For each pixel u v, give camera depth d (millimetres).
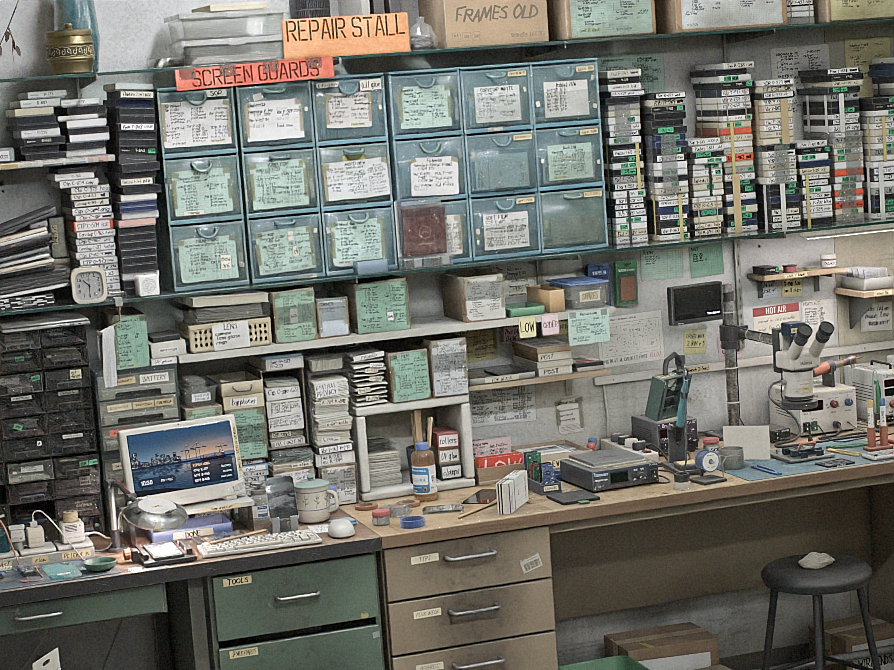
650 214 5428
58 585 4510
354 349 5232
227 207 4962
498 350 5502
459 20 5085
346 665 4776
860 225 5485
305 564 4719
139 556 4662
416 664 4826
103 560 4627
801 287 5781
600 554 5607
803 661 5459
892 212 5588
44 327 4777
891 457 5204
